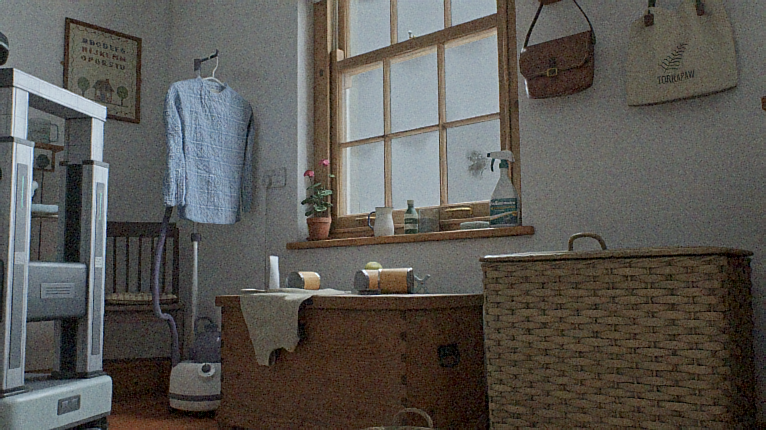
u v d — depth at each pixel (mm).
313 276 2574
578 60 2090
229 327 2498
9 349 1767
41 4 3286
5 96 1832
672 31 1943
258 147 3226
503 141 2486
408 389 1959
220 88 3116
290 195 3056
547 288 1782
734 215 1871
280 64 3163
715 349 1515
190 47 3656
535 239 2257
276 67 3180
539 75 2176
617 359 1656
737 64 1893
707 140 1930
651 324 1600
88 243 2120
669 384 1574
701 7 1894
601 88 2144
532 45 2230
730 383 1522
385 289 2211
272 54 3206
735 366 1575
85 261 2117
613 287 1670
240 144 3147
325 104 3087
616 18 2128
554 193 2224
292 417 2250
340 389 2119
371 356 2047
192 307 3037
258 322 2330
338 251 2839
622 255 1647
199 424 2684
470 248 2419
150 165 3662
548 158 2246
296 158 3047
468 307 2220
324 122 3083
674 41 1928
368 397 2043
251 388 2395
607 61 2137
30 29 3238
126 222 3412
